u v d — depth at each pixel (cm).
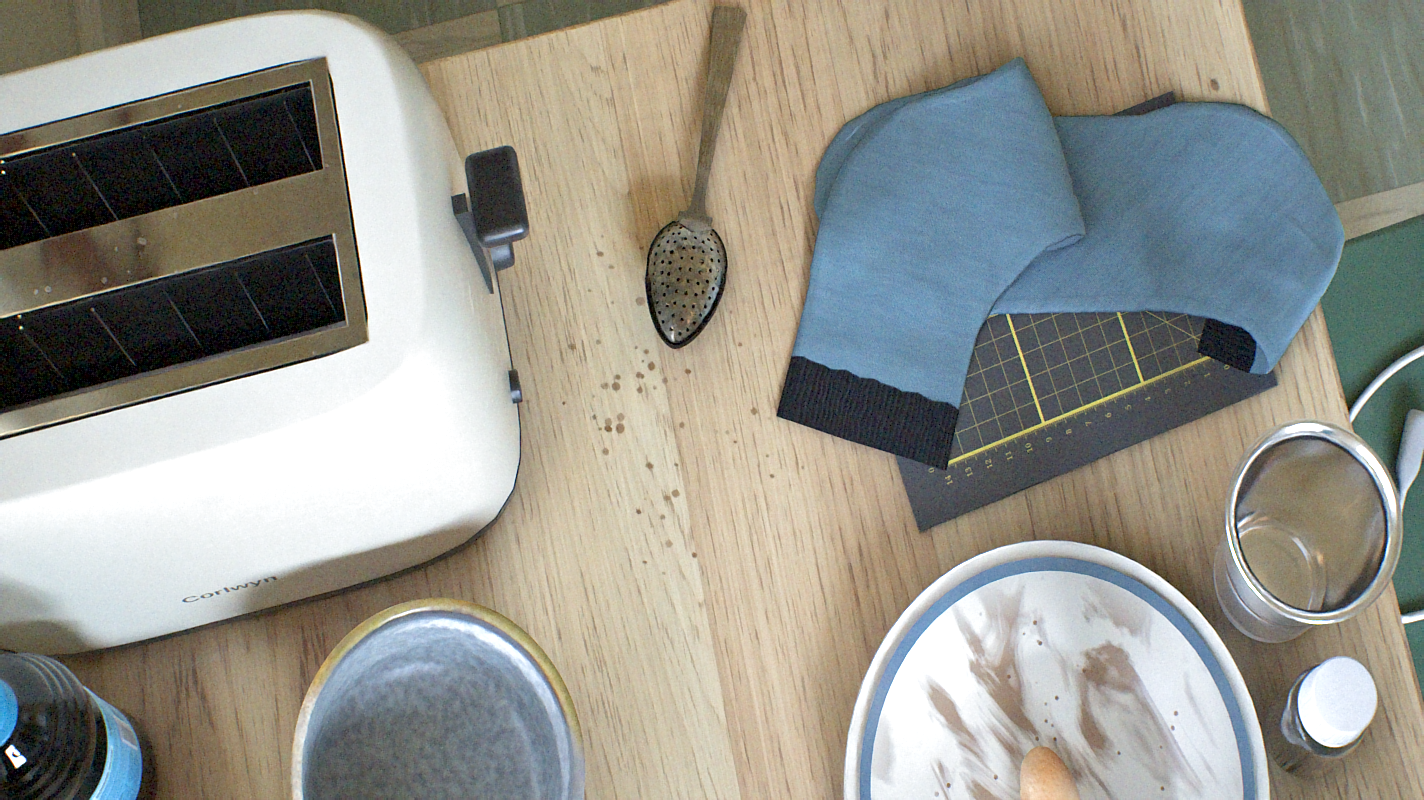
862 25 111.8
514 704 102.5
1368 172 188.0
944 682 102.8
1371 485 96.2
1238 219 108.3
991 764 102.4
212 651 105.0
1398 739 102.8
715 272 107.3
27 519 88.0
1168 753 102.4
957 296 107.5
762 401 107.3
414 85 92.1
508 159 93.0
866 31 111.7
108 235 89.6
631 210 109.7
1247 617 100.4
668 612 104.9
